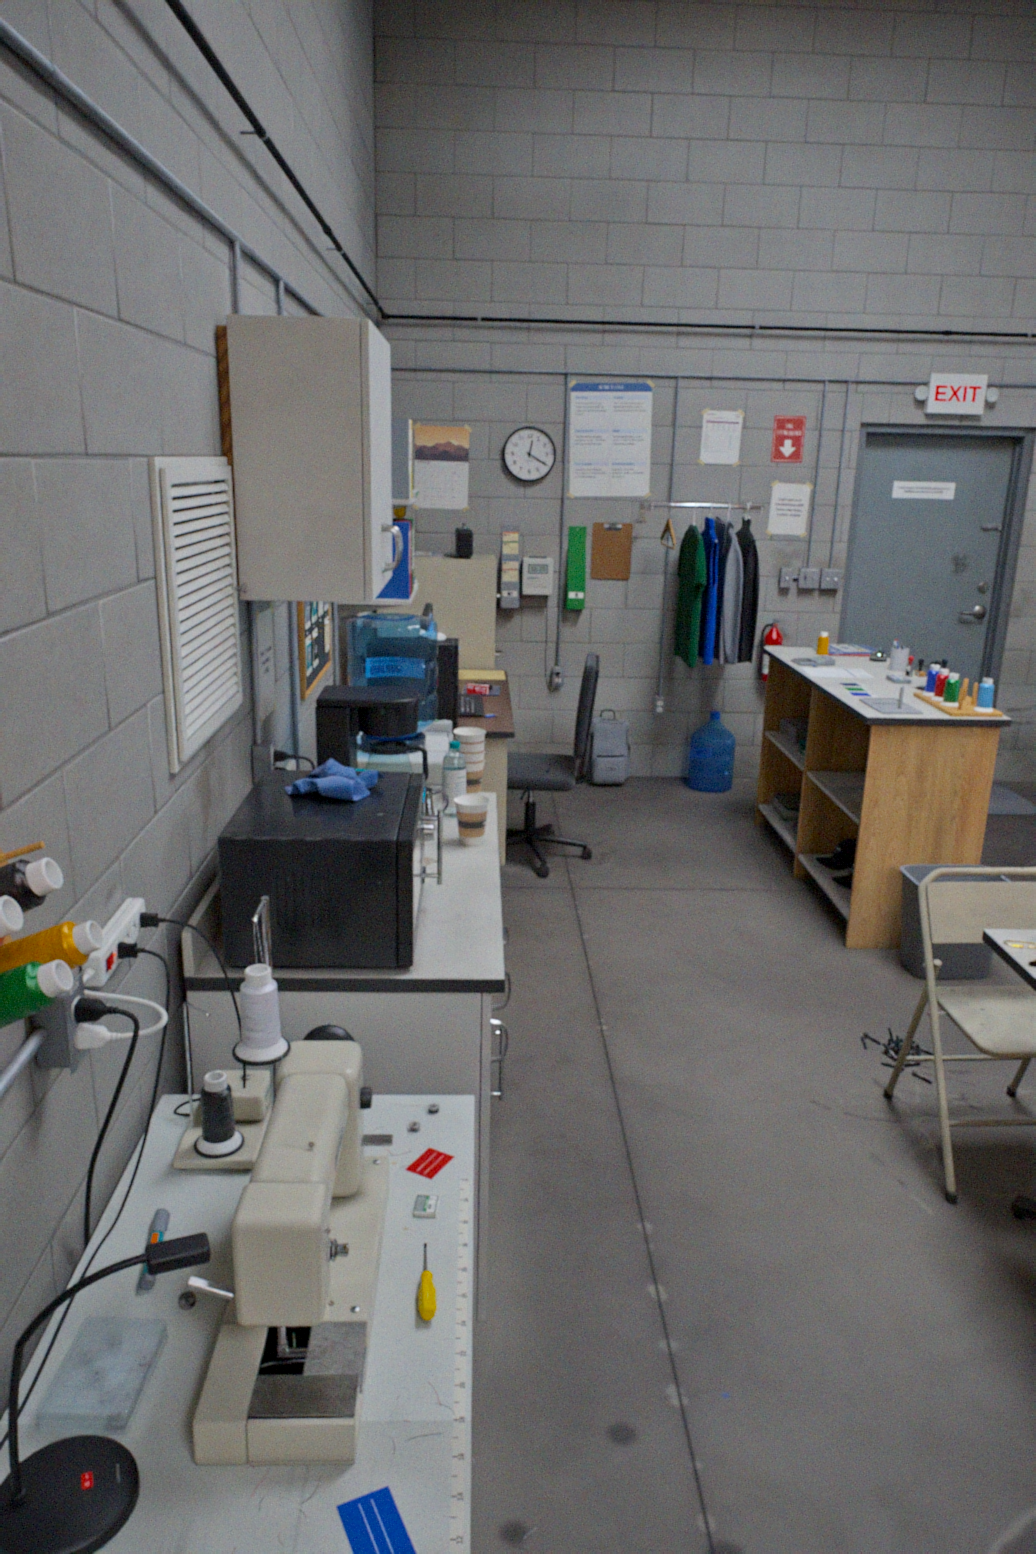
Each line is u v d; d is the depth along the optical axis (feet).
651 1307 8.287
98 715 5.463
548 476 20.475
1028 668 21.838
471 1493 6.764
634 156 19.005
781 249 19.504
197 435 7.313
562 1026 12.360
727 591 19.326
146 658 6.241
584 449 20.354
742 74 18.704
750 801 20.767
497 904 8.027
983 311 19.911
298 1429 4.055
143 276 6.095
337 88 14.023
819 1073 11.533
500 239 19.306
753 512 20.211
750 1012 12.780
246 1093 6.061
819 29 18.552
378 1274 5.039
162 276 6.463
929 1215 9.383
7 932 3.242
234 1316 4.532
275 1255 4.048
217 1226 5.359
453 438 20.221
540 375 19.969
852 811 14.583
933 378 20.040
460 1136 6.116
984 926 10.108
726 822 19.518
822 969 13.916
